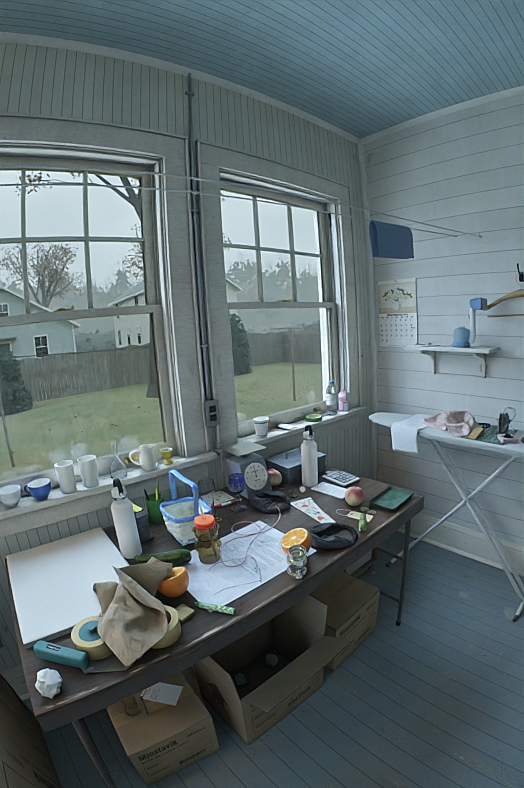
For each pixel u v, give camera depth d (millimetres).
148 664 717
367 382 2424
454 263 1869
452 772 817
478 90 1380
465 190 1704
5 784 540
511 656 1248
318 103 1680
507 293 1670
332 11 969
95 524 1383
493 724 955
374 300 2331
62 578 1000
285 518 1385
